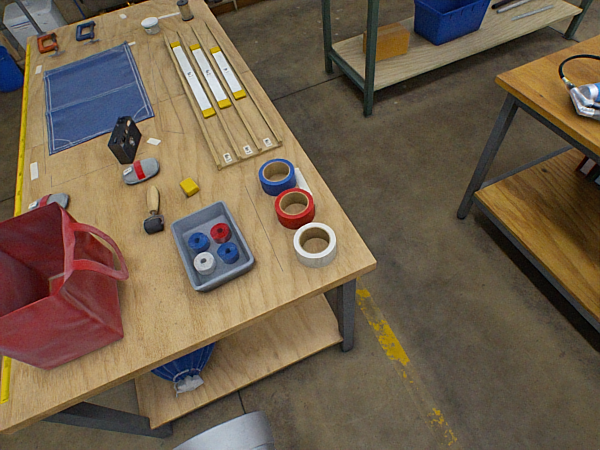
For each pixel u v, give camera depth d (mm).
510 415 1326
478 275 1652
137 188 1112
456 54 2313
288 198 975
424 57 2335
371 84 2172
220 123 1224
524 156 2019
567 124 1048
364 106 2328
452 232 1798
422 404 1382
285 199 970
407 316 1586
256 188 1051
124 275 810
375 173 2080
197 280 877
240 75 1352
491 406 1350
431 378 1431
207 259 897
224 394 1305
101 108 1385
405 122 2294
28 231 820
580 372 1378
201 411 1465
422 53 2363
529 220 1526
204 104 1284
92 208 1087
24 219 785
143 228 1017
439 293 1627
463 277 1656
